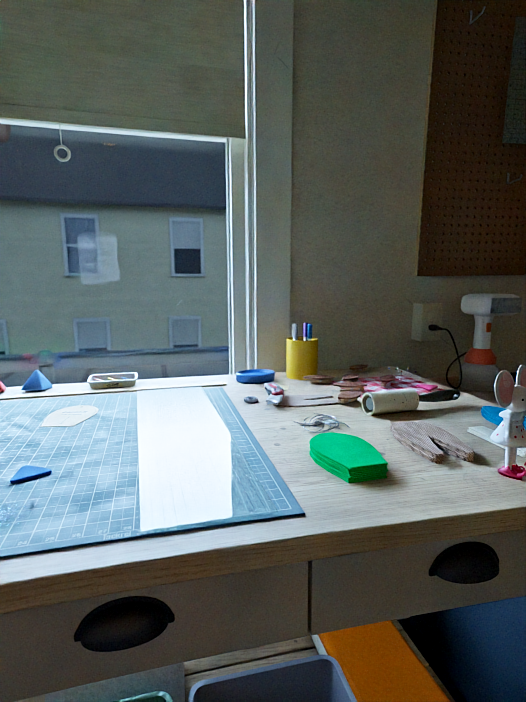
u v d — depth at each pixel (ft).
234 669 3.725
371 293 4.483
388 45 4.109
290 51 3.861
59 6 3.474
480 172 4.460
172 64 3.710
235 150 4.084
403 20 4.104
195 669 3.729
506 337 4.951
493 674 3.820
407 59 4.172
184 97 3.771
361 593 1.848
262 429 2.626
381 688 3.243
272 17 3.784
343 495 1.836
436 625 4.549
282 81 3.886
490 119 4.389
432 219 4.424
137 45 3.632
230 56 3.806
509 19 4.263
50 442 2.416
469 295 4.089
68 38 3.516
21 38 3.448
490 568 1.885
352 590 1.835
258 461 2.148
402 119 4.255
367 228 4.356
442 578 1.877
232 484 1.889
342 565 1.804
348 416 2.867
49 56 3.504
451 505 1.763
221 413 2.904
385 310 4.551
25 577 1.359
